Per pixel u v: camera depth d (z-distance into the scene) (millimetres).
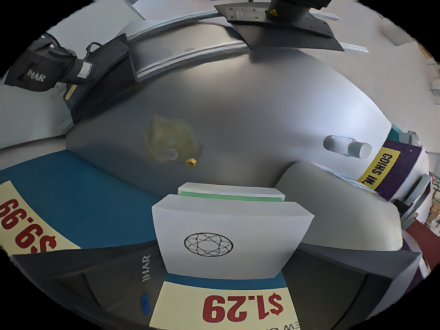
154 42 140
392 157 285
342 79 164
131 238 148
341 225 88
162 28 117
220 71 176
